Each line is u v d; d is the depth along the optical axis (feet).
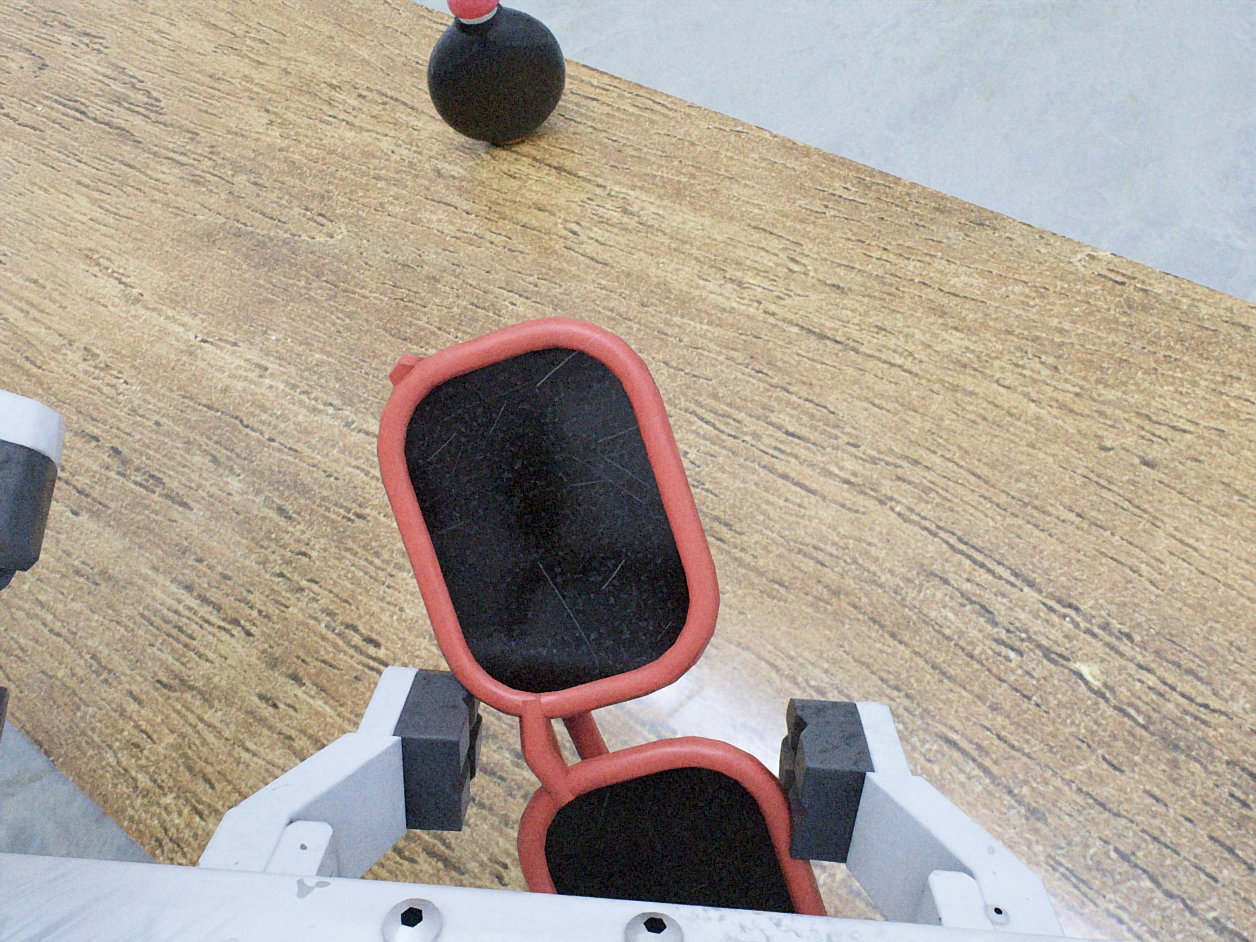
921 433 1.090
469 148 1.422
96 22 1.712
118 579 1.149
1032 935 0.318
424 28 1.573
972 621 0.980
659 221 1.300
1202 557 0.978
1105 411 1.071
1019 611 0.978
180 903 0.307
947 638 0.975
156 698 1.068
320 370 1.259
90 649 1.109
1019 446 1.066
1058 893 0.853
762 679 0.982
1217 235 1.173
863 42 1.424
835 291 1.203
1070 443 1.059
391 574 1.100
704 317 1.212
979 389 1.107
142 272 1.394
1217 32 1.332
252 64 1.592
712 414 1.142
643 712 0.983
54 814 1.030
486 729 0.997
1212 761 0.887
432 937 0.297
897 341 1.154
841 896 0.876
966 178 1.272
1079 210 1.221
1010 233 1.207
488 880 0.926
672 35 1.493
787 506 1.070
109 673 1.091
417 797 0.441
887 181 1.277
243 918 0.302
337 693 1.040
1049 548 1.005
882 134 1.331
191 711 1.054
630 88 1.435
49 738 1.063
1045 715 0.926
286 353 1.282
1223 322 1.104
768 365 1.164
